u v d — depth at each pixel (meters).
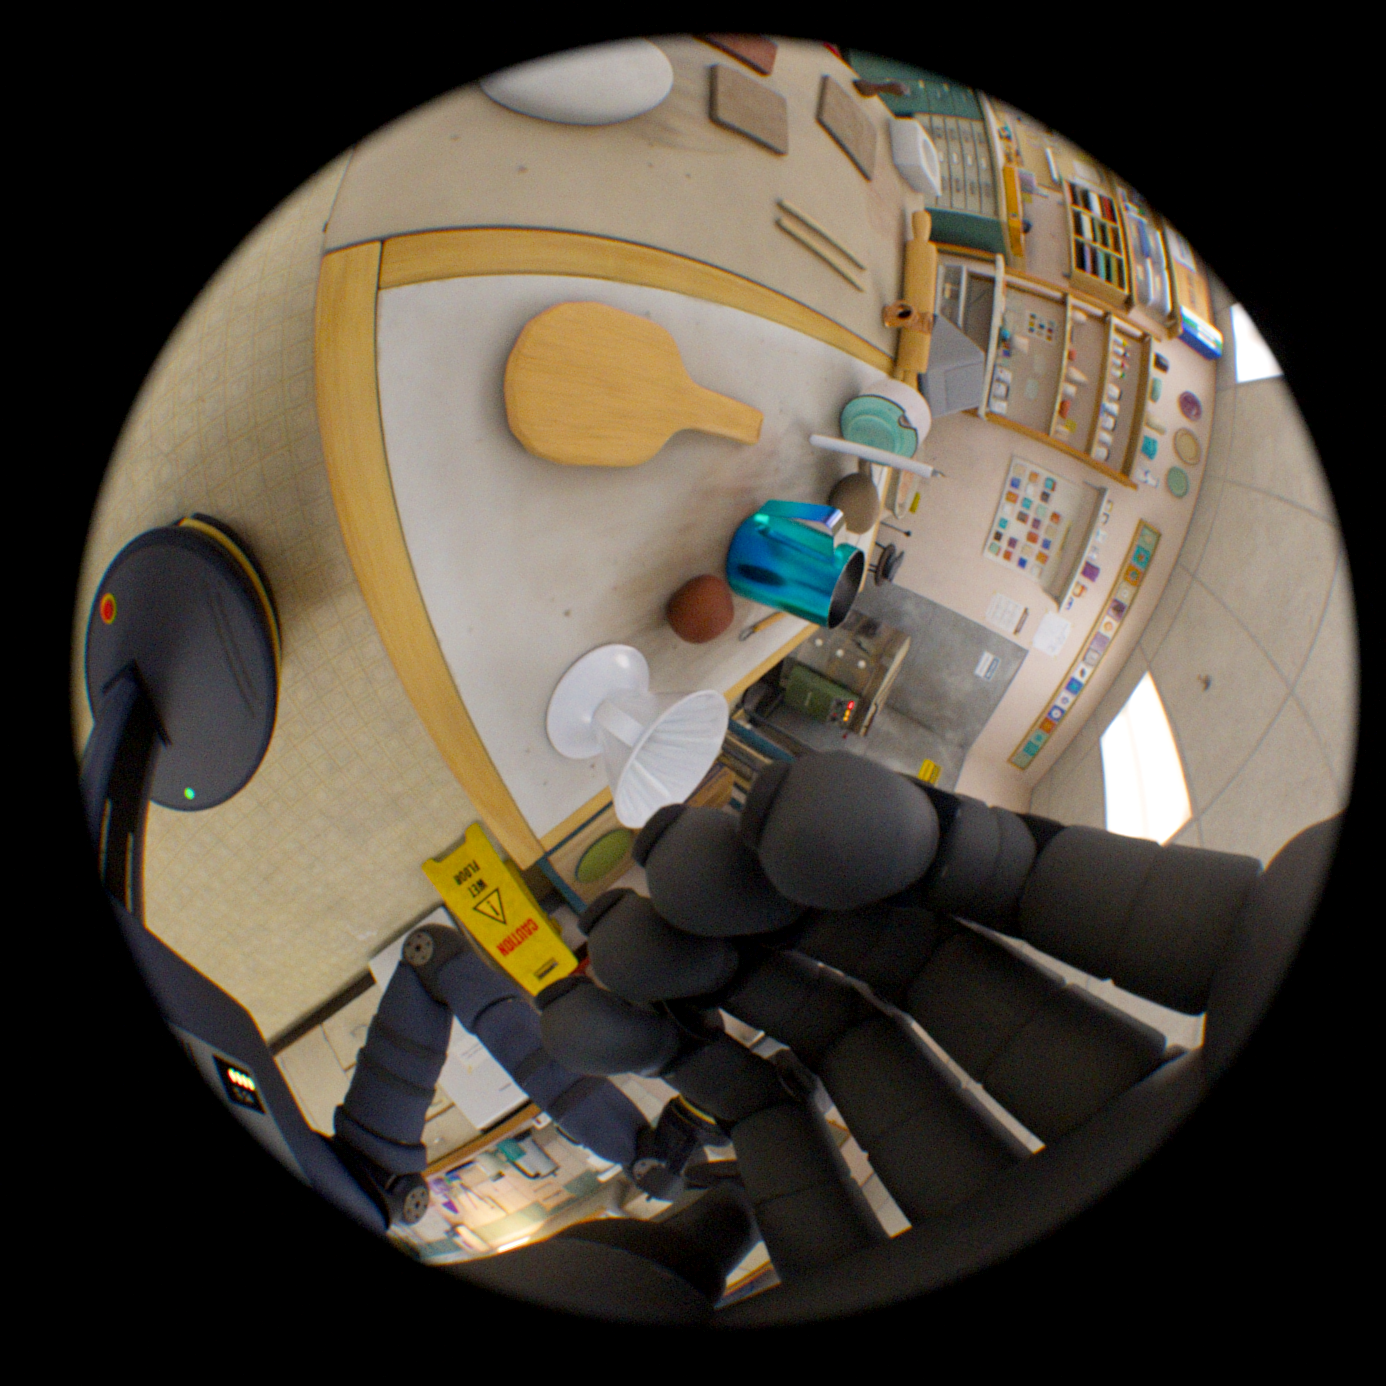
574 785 0.341
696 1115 0.178
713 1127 0.169
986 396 1.342
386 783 0.899
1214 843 0.444
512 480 0.176
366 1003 0.795
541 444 0.164
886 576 2.301
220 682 0.285
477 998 0.248
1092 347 0.905
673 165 0.093
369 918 0.933
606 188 0.090
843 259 0.246
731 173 0.116
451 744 0.217
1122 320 0.570
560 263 0.115
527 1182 0.599
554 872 1.338
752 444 0.294
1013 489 1.766
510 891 1.158
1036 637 2.093
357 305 0.059
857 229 0.226
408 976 0.244
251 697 0.352
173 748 0.190
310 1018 0.625
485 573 0.190
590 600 0.263
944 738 2.928
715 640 0.422
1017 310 1.085
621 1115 0.183
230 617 0.281
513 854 0.311
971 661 2.504
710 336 0.214
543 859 1.371
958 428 1.810
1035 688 2.237
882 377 0.441
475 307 0.103
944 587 2.420
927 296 0.337
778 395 0.303
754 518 0.330
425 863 1.108
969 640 2.448
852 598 0.380
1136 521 1.267
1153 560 1.260
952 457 1.939
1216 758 0.580
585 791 0.358
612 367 0.166
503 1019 0.239
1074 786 1.810
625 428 0.196
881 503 0.674
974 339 1.398
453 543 0.166
